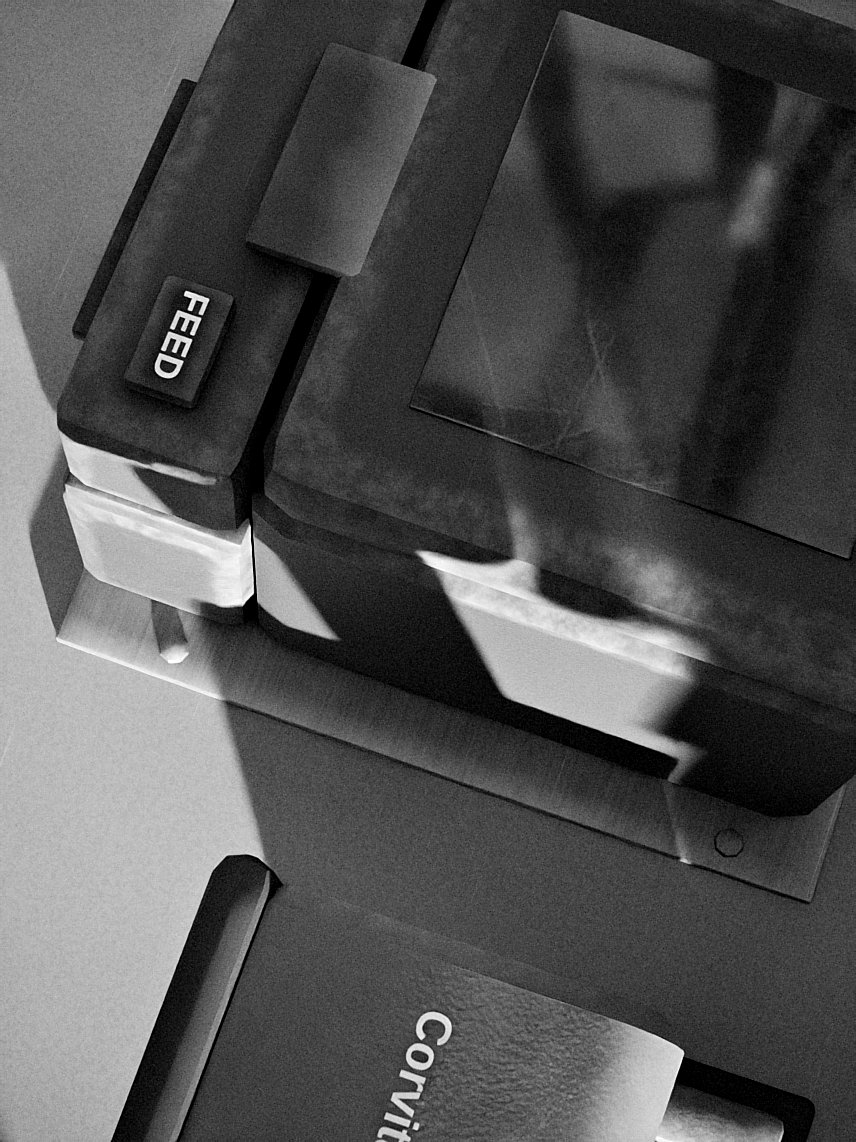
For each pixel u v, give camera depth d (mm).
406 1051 406
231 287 495
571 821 594
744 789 574
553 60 502
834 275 491
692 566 472
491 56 502
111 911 584
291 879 589
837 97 504
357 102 499
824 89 505
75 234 636
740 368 484
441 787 598
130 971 580
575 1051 407
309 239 490
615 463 476
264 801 594
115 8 656
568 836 596
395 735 597
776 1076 581
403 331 483
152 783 594
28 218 636
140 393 487
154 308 486
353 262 489
